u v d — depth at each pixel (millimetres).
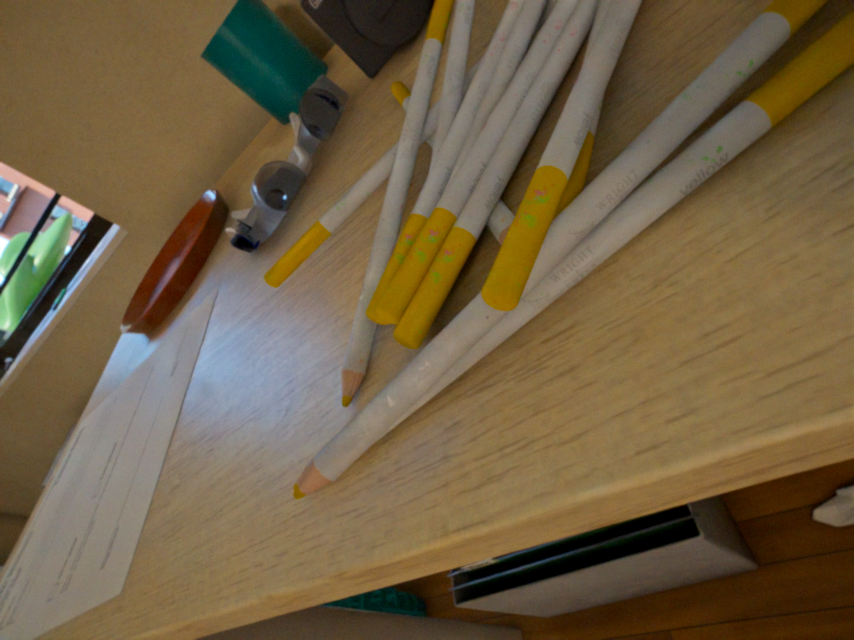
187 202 682
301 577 132
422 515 113
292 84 448
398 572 122
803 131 93
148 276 546
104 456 348
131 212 688
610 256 111
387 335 161
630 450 86
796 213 86
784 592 595
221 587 158
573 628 739
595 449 91
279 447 176
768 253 86
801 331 76
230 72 437
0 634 307
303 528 142
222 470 200
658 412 86
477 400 119
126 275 782
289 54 438
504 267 97
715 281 90
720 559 553
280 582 138
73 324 866
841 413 68
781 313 80
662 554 505
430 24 199
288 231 298
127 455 308
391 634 584
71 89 553
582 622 734
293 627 493
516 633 778
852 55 89
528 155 155
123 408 380
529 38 169
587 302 109
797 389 73
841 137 87
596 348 102
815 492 619
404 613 966
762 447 74
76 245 950
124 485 282
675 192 101
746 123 95
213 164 639
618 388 94
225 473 197
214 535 178
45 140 598
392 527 118
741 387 78
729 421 77
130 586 208
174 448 254
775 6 99
